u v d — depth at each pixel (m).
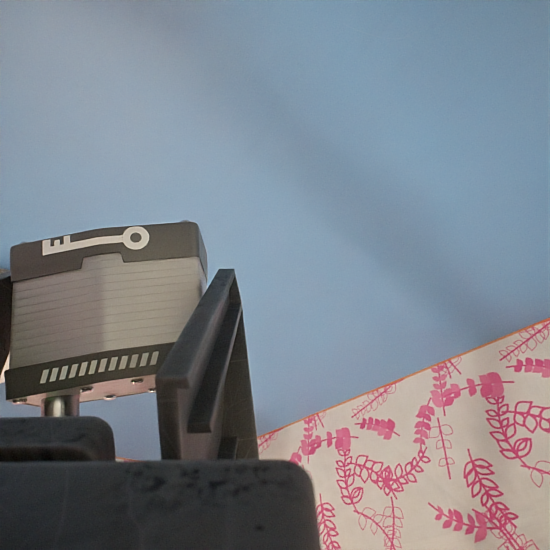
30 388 0.111
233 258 0.466
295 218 0.430
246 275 0.491
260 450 0.888
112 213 0.400
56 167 0.356
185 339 0.075
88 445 0.057
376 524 0.679
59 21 0.274
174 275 0.124
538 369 0.625
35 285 0.121
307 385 0.737
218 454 0.102
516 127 0.375
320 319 0.580
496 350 0.673
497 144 0.387
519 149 0.394
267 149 0.365
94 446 0.057
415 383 0.735
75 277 0.121
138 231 0.126
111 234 0.124
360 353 0.668
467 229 0.471
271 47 0.301
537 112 0.365
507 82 0.341
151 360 0.113
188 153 0.359
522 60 0.328
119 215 0.403
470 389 0.674
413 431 0.703
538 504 0.559
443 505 0.629
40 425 0.060
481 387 0.664
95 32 0.282
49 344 0.115
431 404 0.703
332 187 0.404
